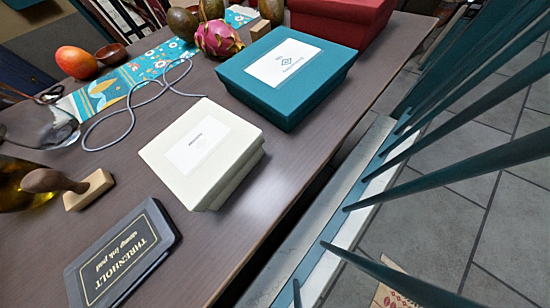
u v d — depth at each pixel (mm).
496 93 151
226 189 199
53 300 184
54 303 183
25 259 212
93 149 292
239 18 490
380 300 687
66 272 183
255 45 304
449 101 261
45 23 1542
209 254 187
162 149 194
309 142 244
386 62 310
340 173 528
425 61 1263
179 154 187
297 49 279
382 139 569
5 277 204
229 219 203
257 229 193
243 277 794
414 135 560
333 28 303
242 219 201
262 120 278
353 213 465
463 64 361
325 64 249
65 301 182
